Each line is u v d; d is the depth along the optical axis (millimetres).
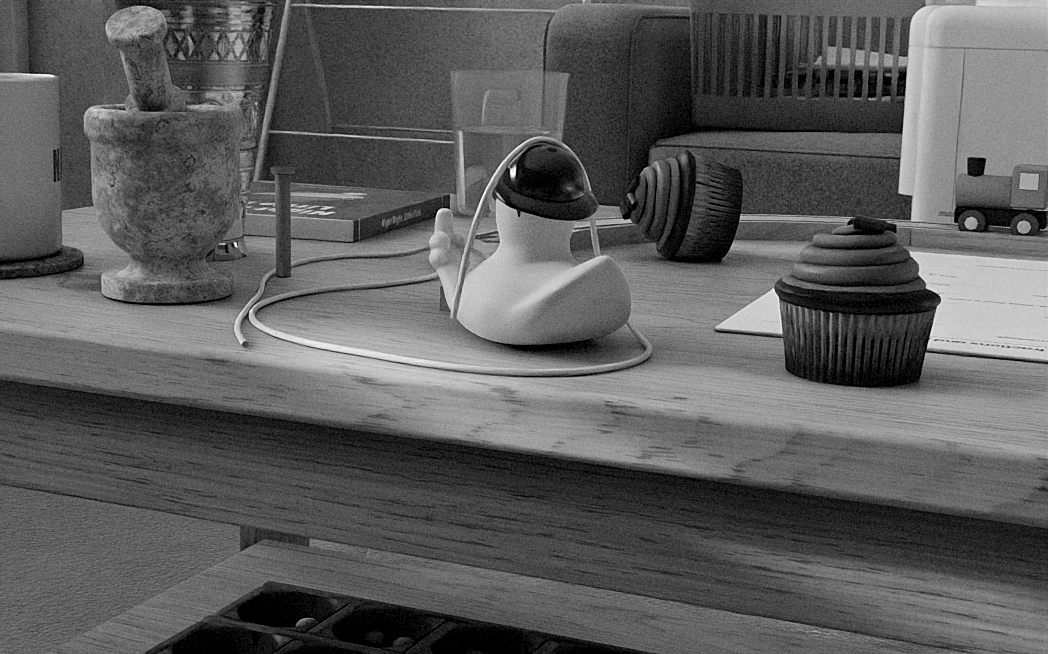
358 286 804
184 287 751
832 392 606
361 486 665
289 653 996
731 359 661
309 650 1004
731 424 572
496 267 676
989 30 1479
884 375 616
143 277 758
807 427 561
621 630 1126
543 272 661
